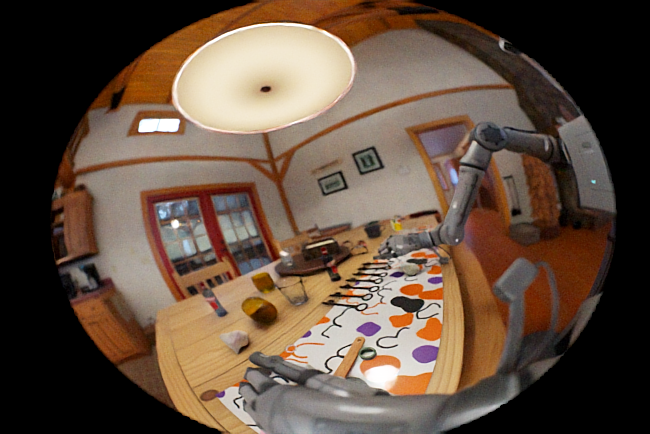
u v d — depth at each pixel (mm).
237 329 287
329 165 2549
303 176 2885
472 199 302
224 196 2194
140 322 524
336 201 2683
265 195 2891
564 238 491
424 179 1922
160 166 1284
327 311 347
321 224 2956
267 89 461
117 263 614
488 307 346
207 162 1971
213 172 2061
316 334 254
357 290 423
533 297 385
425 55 918
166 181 1389
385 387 85
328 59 336
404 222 1373
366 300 348
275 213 2994
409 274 413
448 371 77
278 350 207
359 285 453
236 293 565
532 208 998
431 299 272
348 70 438
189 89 246
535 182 805
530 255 785
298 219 3208
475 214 3145
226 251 2020
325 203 2799
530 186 934
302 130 2631
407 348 158
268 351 203
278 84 457
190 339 203
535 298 362
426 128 1660
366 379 110
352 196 2520
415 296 307
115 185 669
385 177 2187
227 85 340
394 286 387
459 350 108
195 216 1745
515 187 1228
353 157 2309
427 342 156
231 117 603
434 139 3055
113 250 605
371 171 2241
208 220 1900
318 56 306
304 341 233
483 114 1107
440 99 1349
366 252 777
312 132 2543
